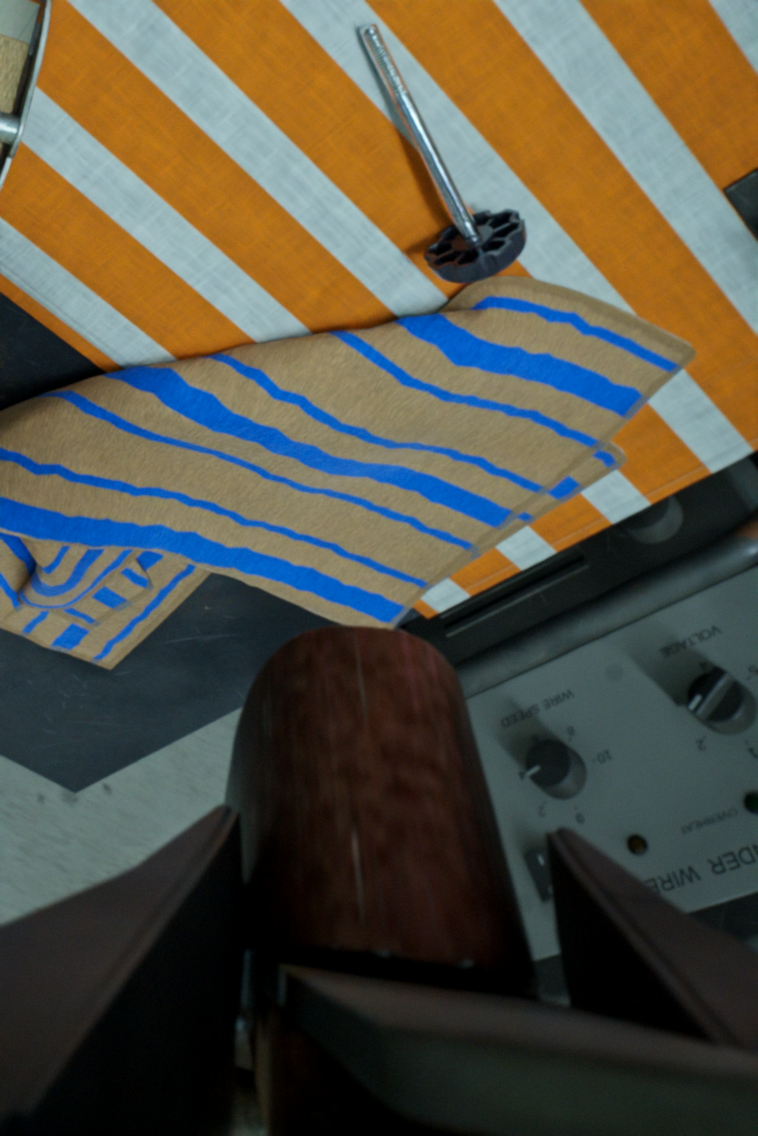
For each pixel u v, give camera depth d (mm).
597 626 608
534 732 675
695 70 328
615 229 365
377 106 338
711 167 349
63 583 440
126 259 378
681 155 347
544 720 674
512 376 390
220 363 392
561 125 341
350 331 384
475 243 344
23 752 597
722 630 623
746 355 400
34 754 598
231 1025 102
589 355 395
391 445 407
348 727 118
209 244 373
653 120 339
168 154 351
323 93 335
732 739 585
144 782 724
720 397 414
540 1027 58
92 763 603
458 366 377
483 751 694
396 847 104
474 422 407
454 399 390
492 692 714
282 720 125
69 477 405
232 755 143
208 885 97
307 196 360
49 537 406
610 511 457
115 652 527
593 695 659
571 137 343
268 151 349
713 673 587
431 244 362
